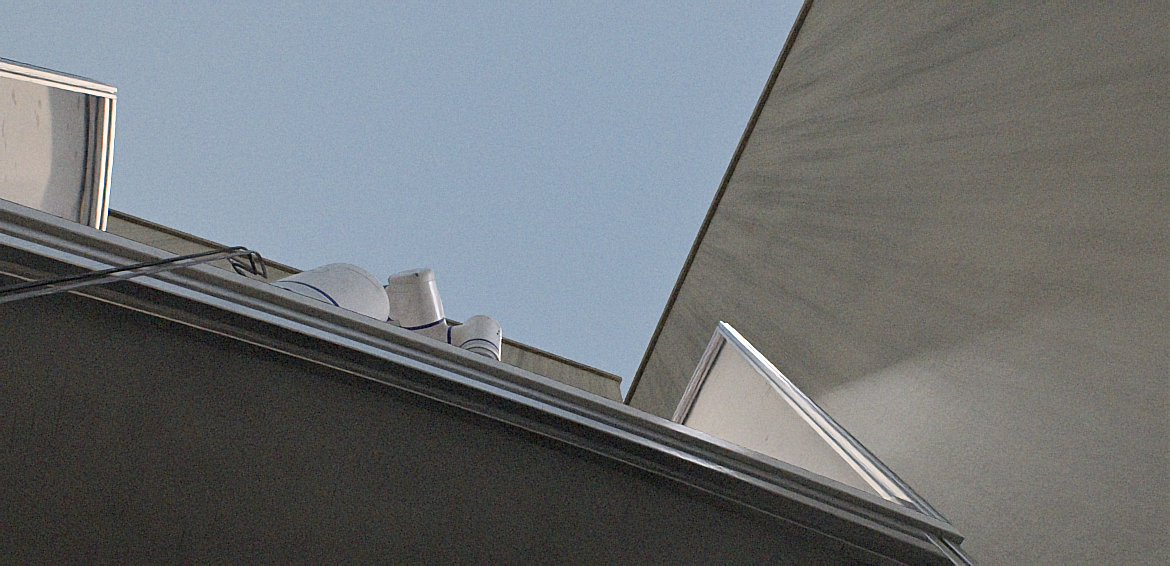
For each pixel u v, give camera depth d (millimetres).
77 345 592
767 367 1185
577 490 654
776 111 2932
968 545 1073
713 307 2784
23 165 1281
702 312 2925
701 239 3419
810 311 1852
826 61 2531
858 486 866
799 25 3058
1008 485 1040
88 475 640
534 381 609
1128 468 898
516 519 667
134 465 637
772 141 2820
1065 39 1314
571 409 599
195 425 622
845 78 2272
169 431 624
